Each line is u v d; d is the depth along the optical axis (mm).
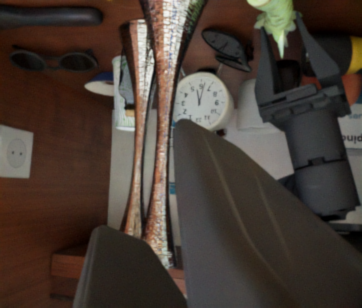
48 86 721
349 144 554
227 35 431
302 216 50
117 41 513
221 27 447
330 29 434
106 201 1004
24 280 670
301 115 382
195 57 557
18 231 649
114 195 1014
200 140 51
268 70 382
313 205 368
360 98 558
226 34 431
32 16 418
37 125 691
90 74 683
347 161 373
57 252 761
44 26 477
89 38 508
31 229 685
